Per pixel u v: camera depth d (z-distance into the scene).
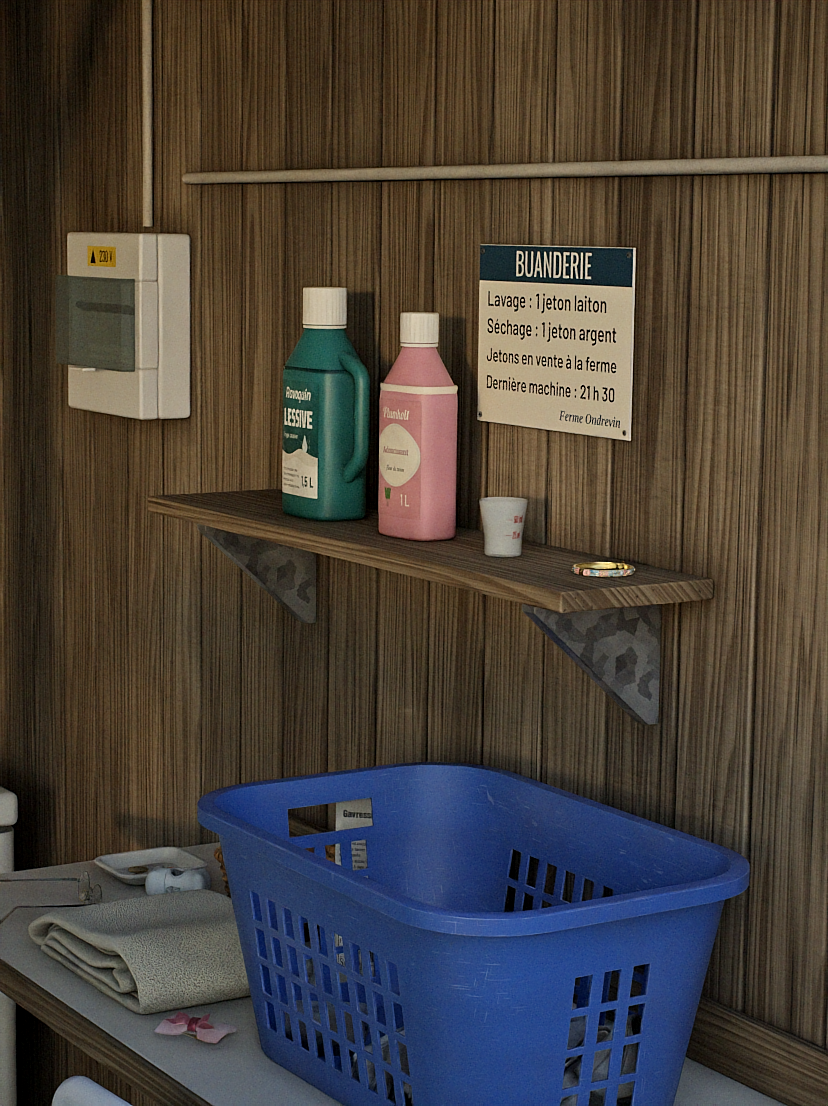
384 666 3.051
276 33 3.188
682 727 2.532
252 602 3.348
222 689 3.444
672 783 2.557
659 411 2.533
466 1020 2.168
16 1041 4.213
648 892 2.198
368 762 3.101
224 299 3.363
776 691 2.399
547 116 2.672
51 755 3.996
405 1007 2.220
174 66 3.448
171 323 3.432
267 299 3.255
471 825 2.692
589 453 2.644
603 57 2.576
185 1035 2.584
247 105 3.269
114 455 3.708
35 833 4.083
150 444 3.595
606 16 2.567
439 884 2.698
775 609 2.392
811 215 2.310
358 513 2.914
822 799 2.350
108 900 3.095
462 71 2.812
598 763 2.666
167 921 2.818
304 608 3.180
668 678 2.548
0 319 4.067
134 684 3.697
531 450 2.740
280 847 2.342
